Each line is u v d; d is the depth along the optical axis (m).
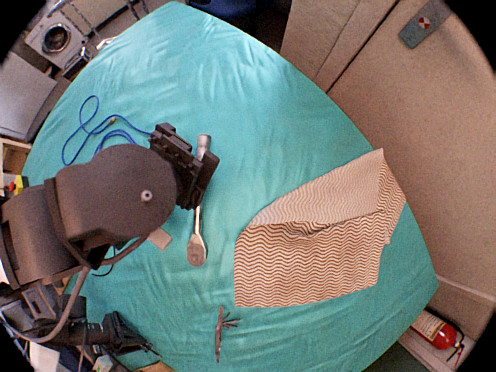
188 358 0.288
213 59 0.314
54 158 0.304
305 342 0.292
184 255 0.299
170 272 0.297
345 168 0.292
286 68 0.314
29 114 0.917
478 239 0.160
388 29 0.147
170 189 0.095
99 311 0.290
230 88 0.311
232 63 0.313
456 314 0.246
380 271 0.299
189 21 0.320
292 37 0.337
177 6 0.324
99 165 0.064
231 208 0.303
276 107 0.310
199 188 0.207
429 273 0.298
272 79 0.312
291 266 0.298
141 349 0.265
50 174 0.302
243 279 0.297
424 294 0.295
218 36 0.317
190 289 0.296
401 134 0.297
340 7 0.174
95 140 0.306
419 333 0.394
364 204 0.302
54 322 0.121
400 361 0.411
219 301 0.296
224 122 0.308
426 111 0.198
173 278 0.297
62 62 0.985
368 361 0.287
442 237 0.302
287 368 0.288
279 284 0.297
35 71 0.642
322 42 0.285
